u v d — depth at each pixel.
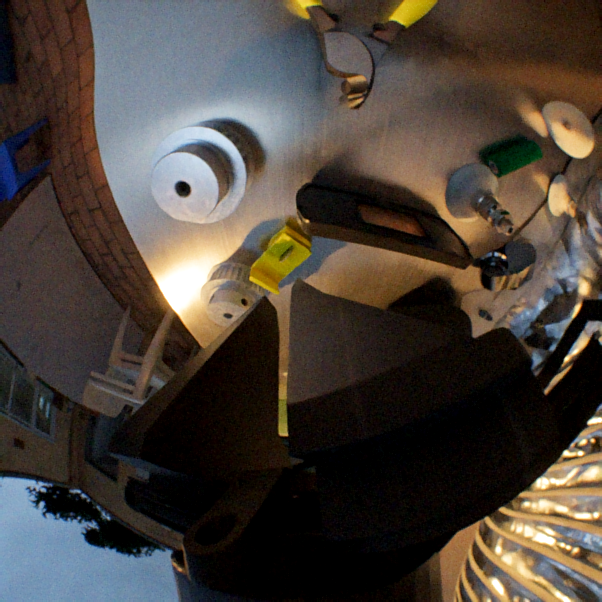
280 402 0.661
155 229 0.131
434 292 0.175
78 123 0.293
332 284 0.174
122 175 0.094
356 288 0.176
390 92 0.066
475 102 0.054
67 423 1.764
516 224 0.108
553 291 0.130
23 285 0.485
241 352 0.068
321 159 0.098
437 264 0.150
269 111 0.078
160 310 1.368
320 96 0.072
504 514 0.086
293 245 0.129
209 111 0.075
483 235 0.123
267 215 0.126
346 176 0.105
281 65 0.058
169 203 0.085
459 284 0.165
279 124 0.084
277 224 0.132
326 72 0.055
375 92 0.067
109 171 0.089
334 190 0.108
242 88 0.067
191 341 1.721
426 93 0.061
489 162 0.079
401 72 0.055
